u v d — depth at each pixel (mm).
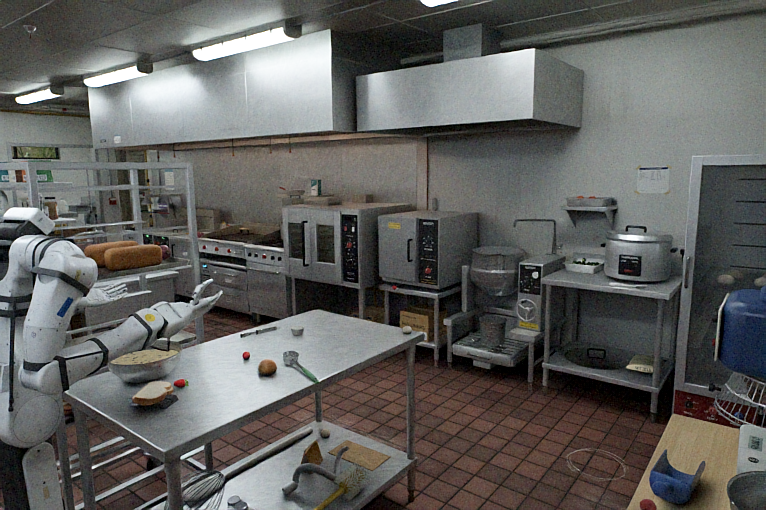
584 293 4341
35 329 1244
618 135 4021
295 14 3691
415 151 5188
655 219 3938
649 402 3764
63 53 4798
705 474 1346
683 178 3789
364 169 5623
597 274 3895
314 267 4947
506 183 4641
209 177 7398
